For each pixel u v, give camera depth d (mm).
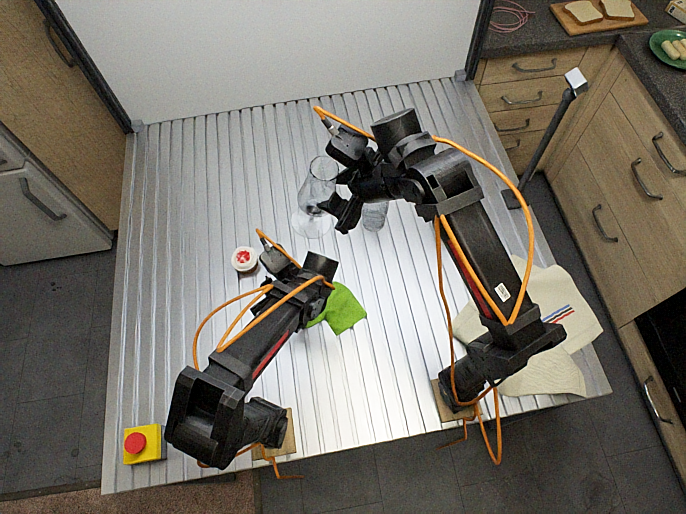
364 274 1064
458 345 976
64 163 1595
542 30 1444
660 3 1505
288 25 1122
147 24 1048
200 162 1243
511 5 1512
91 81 1122
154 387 950
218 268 1083
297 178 1221
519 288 509
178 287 1062
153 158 1255
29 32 1147
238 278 1072
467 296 1039
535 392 919
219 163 1254
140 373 966
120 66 1133
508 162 1212
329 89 1334
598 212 1767
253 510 1602
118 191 1785
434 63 1319
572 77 797
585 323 987
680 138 1257
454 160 502
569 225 2113
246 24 1098
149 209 1172
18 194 1646
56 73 1269
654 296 1519
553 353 930
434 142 544
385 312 1017
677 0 1456
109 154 1595
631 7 1450
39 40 1172
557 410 1736
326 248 1101
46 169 1667
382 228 1123
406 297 1046
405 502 1602
